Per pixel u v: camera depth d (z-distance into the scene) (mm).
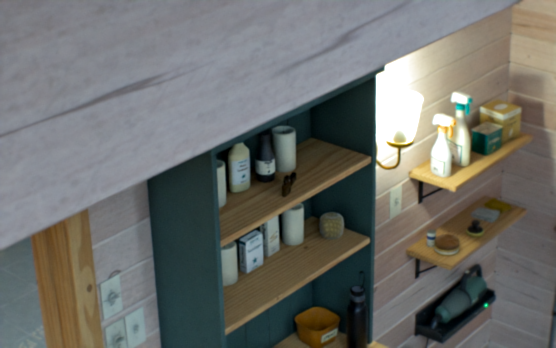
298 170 3366
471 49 4228
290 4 996
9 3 764
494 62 4393
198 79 932
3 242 819
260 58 985
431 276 4468
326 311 3786
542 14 4311
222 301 3063
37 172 826
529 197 4653
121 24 850
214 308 3077
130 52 865
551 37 4321
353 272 3663
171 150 931
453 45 4119
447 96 4188
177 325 3218
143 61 878
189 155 949
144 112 895
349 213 3584
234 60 960
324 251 3488
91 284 3000
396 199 4090
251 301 3243
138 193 3069
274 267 3410
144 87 887
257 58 982
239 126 989
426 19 1172
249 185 3265
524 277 4812
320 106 3507
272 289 3299
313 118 3544
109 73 854
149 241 3154
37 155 822
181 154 941
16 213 821
